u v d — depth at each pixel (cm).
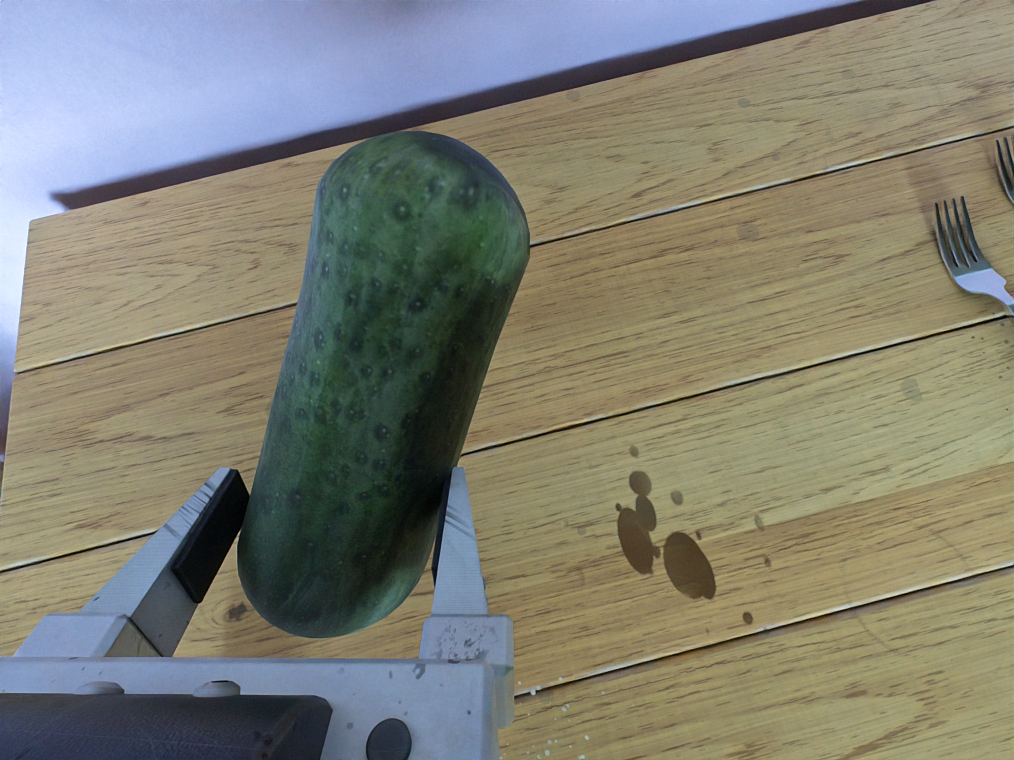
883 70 35.0
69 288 33.5
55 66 29.5
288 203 34.7
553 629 24.9
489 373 29.6
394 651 25.0
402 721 7.1
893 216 31.2
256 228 34.1
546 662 24.4
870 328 28.9
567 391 28.9
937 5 36.7
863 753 22.4
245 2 28.8
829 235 31.1
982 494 25.6
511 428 28.4
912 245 30.5
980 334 28.4
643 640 24.5
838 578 24.8
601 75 39.2
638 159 33.9
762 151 33.5
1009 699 22.7
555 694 24.0
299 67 33.0
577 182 33.6
